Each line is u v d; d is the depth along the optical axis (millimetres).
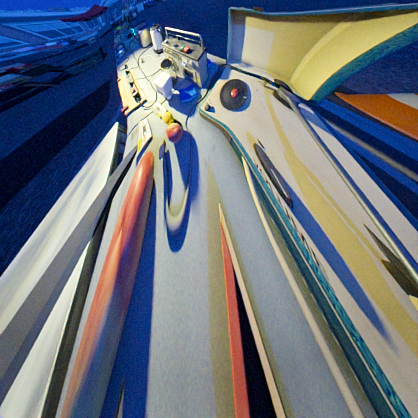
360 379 158
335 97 758
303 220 157
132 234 182
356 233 162
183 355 174
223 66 578
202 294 178
